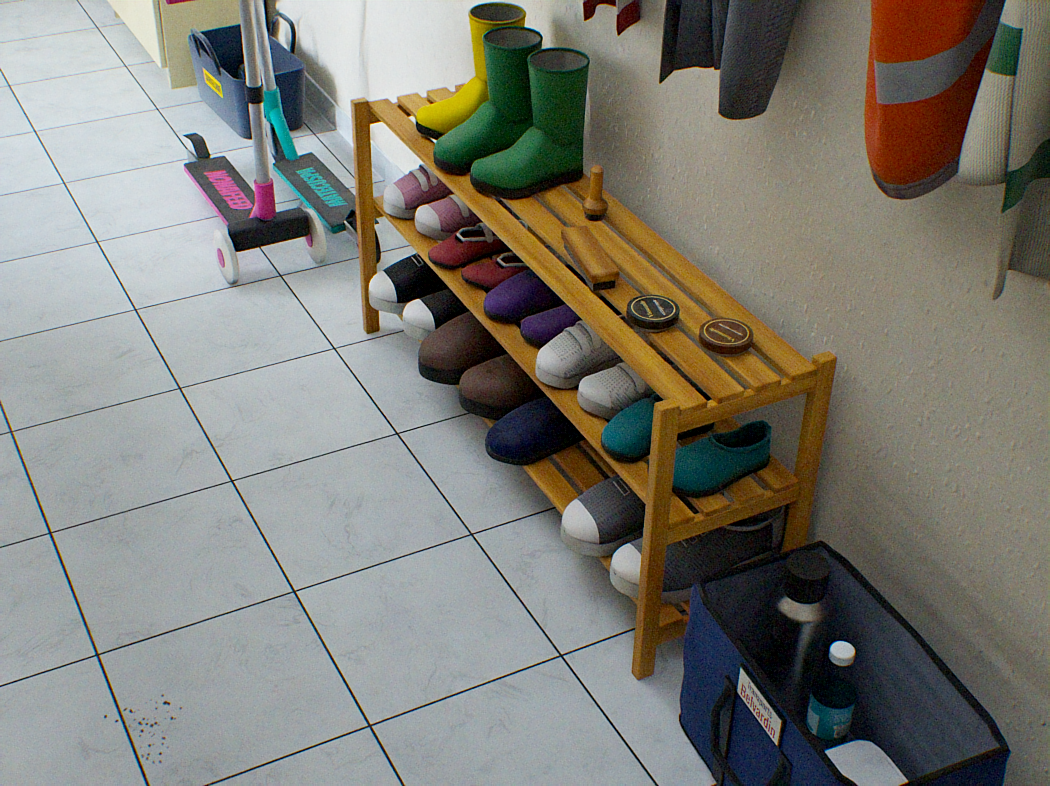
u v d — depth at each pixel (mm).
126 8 4125
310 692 2192
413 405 2796
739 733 1958
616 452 2159
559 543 2477
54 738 2111
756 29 1861
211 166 3445
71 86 3981
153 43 3932
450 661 2249
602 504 2297
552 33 2593
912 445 1970
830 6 1886
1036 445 1753
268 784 2050
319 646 2270
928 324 1875
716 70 2159
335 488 2588
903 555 2053
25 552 2437
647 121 2376
